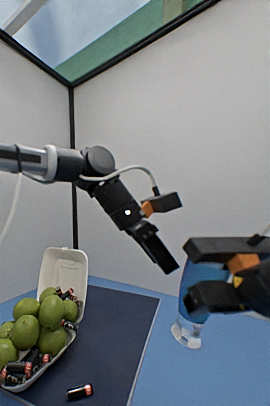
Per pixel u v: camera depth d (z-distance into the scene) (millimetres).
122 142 969
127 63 951
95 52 1250
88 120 1086
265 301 261
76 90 1129
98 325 640
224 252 296
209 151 768
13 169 323
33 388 442
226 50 744
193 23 802
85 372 473
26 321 469
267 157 684
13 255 862
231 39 738
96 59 1247
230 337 608
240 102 721
